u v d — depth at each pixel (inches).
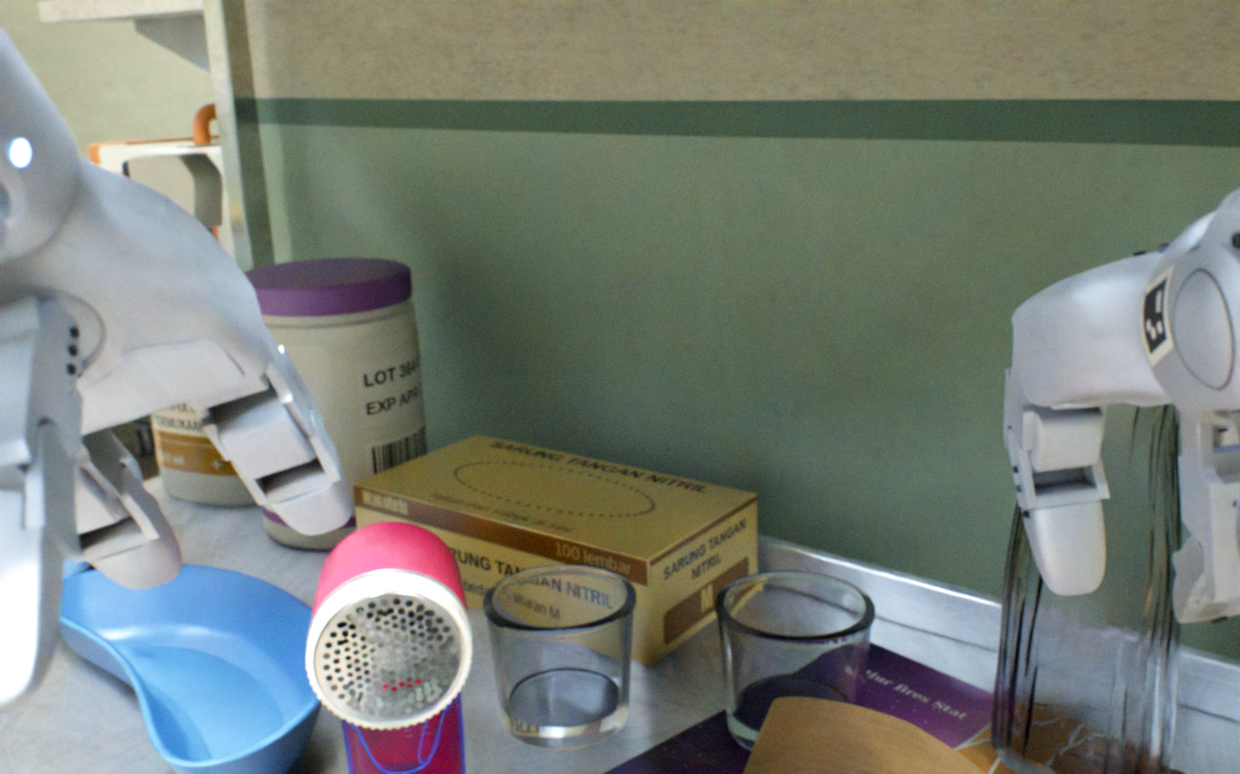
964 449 27.58
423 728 20.14
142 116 159.53
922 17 25.87
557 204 33.61
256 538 34.28
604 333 33.63
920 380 27.86
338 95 38.35
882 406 28.64
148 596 28.50
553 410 35.62
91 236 10.35
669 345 32.27
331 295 31.17
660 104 30.62
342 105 38.33
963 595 26.87
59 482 9.27
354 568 18.58
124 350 11.27
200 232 11.83
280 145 40.80
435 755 20.38
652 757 23.10
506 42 33.41
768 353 30.32
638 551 26.20
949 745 23.24
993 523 27.57
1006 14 24.76
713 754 23.14
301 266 34.12
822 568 29.06
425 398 39.20
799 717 21.66
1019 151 25.23
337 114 38.59
